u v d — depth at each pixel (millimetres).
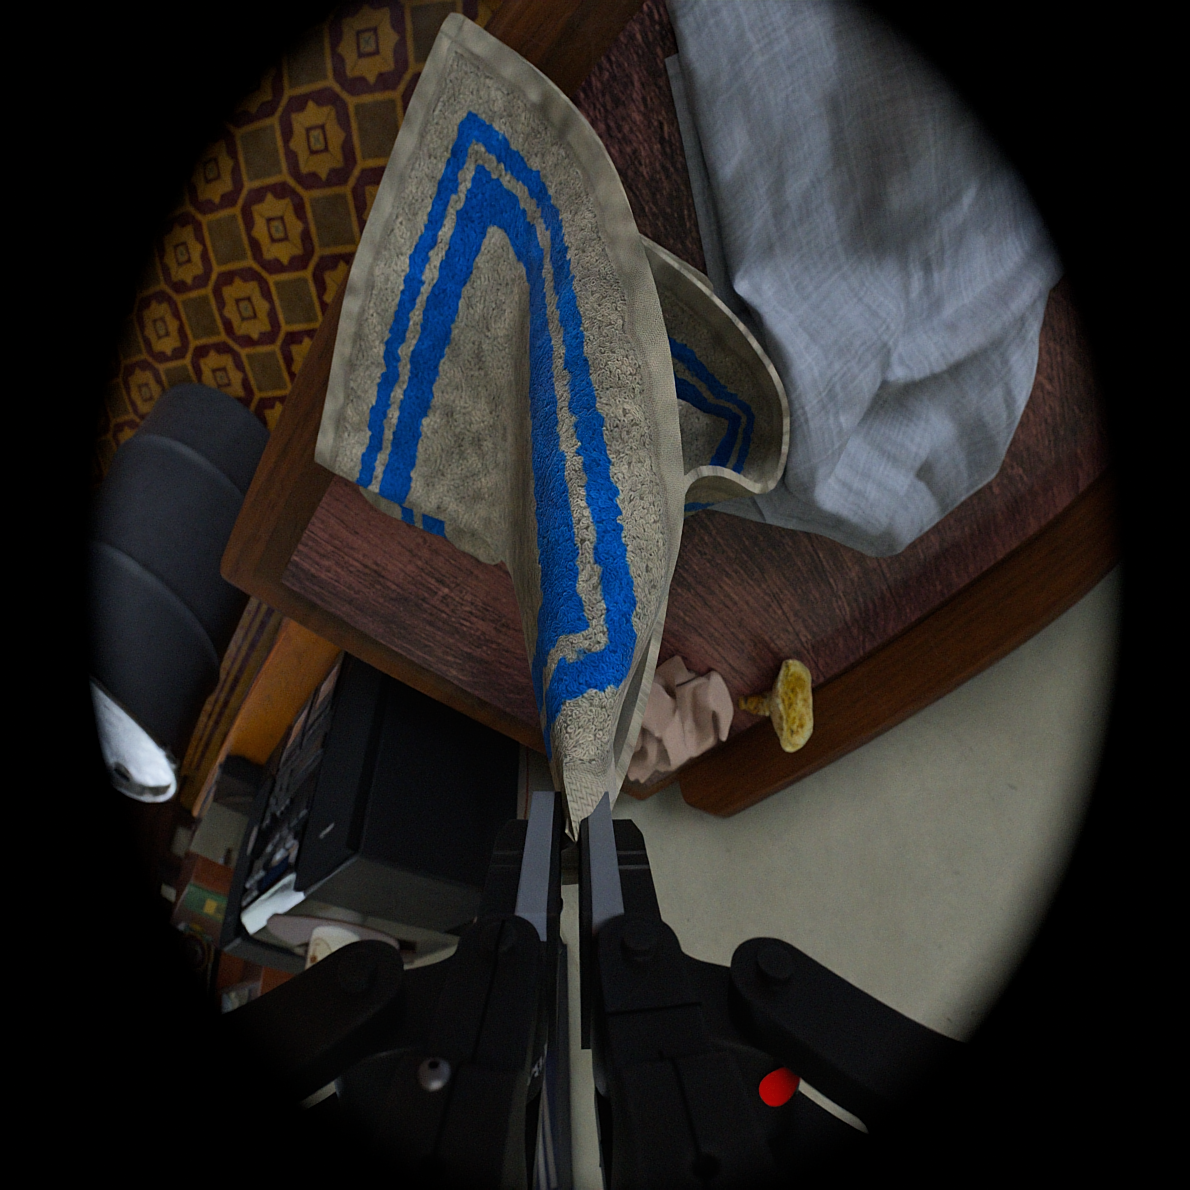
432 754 504
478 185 182
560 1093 489
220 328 1023
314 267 981
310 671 747
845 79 164
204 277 946
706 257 210
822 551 332
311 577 305
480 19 755
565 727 103
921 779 391
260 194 872
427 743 506
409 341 210
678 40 155
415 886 452
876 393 245
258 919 568
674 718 392
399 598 324
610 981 57
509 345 206
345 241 960
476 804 519
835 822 431
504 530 249
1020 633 339
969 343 211
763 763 465
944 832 360
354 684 576
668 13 155
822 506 259
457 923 545
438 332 209
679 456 133
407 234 191
